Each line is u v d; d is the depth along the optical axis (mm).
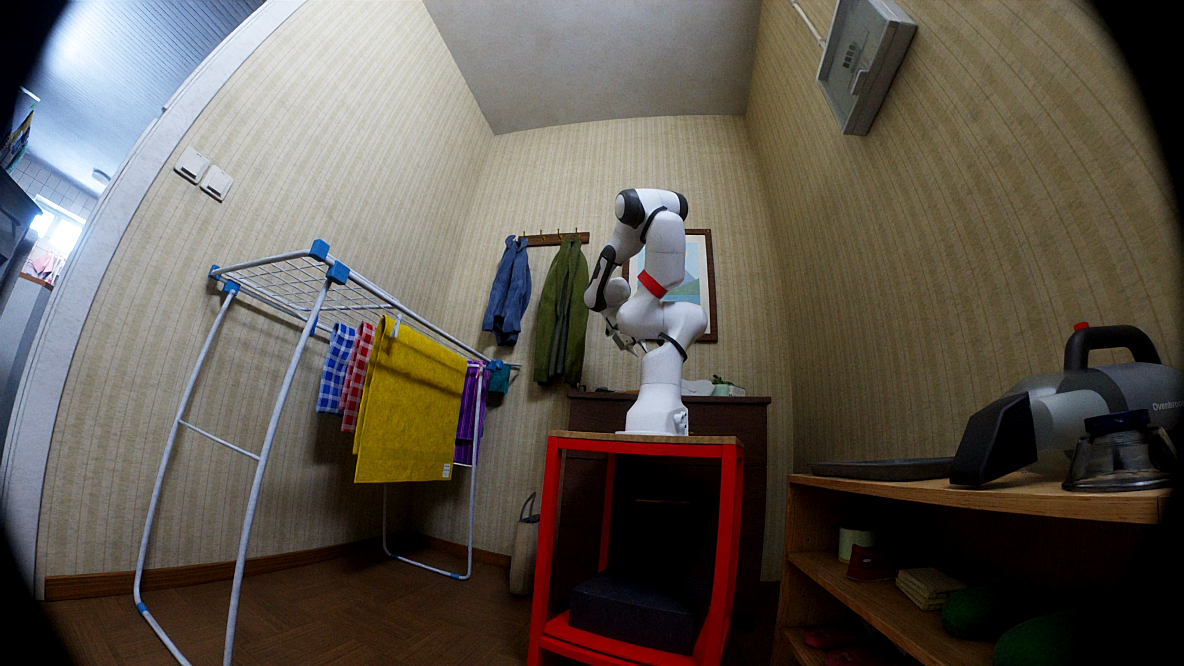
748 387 1492
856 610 331
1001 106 308
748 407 1108
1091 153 185
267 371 923
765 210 1758
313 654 527
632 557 1026
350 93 1135
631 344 1305
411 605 905
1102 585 137
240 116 728
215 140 672
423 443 1103
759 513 988
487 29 1609
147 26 1049
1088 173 196
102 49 1026
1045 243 280
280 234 949
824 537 606
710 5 1374
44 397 309
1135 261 153
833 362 1042
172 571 521
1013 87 274
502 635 831
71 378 373
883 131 656
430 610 902
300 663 481
